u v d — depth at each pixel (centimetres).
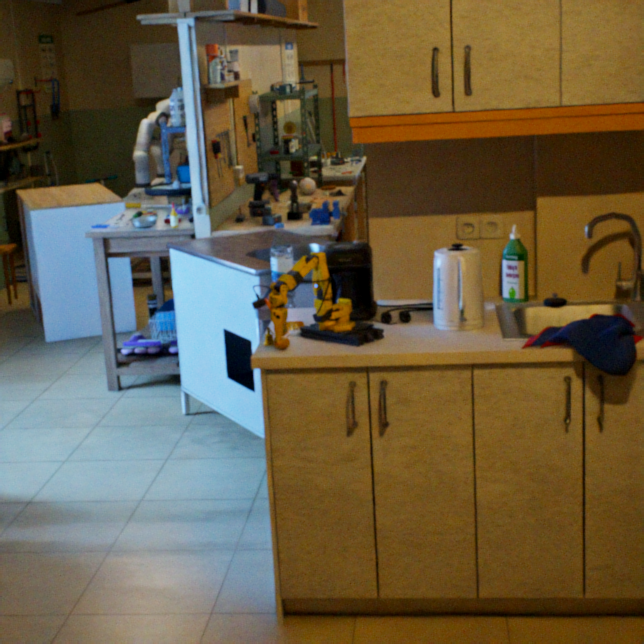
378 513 348.1
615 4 328.3
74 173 1226.6
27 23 1099.5
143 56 1167.0
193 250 527.7
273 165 837.9
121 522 447.6
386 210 396.3
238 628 360.3
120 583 395.8
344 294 369.3
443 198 393.4
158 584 393.4
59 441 547.3
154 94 1175.4
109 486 486.0
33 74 1110.9
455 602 360.5
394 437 341.5
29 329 781.7
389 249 399.5
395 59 337.8
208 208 591.3
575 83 334.7
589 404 333.4
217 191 610.6
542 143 376.9
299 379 339.9
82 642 357.4
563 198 380.7
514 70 335.4
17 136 982.7
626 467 337.0
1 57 1030.0
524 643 342.2
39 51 1130.2
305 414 342.4
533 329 380.6
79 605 381.7
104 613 375.2
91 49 1198.6
